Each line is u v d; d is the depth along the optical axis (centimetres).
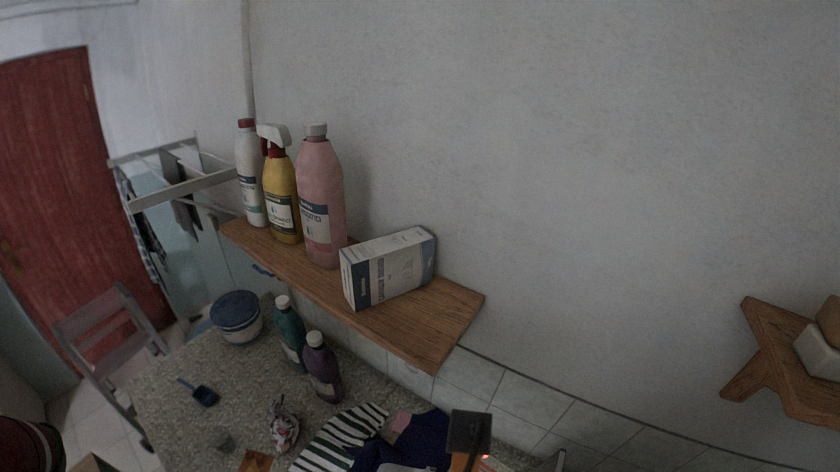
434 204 48.2
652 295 33.4
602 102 29.2
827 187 16.4
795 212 19.7
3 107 60.7
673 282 31.2
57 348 103.5
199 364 73.1
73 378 110.6
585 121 31.1
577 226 36.4
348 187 58.2
